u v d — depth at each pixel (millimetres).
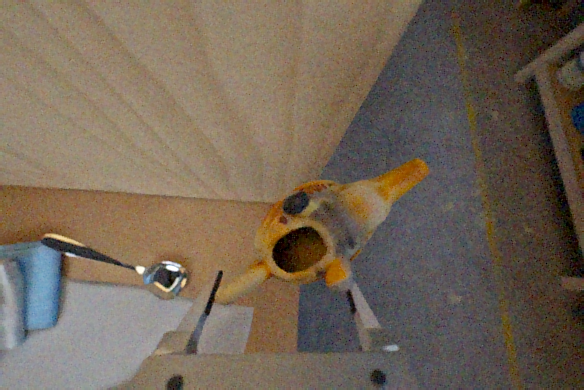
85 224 408
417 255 1291
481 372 1175
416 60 1659
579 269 1390
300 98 152
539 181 1519
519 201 1462
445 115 1565
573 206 1336
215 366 97
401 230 1317
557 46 1467
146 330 379
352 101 153
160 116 180
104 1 97
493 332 1233
